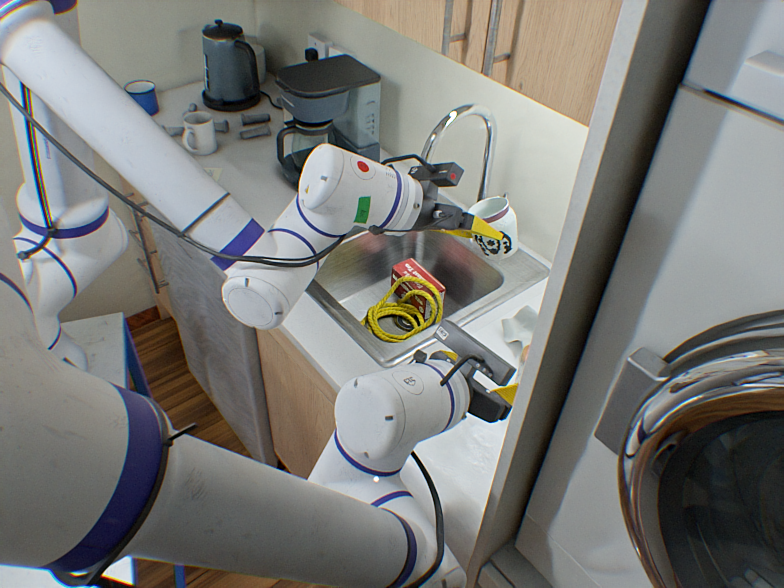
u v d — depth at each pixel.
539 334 0.605
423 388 0.776
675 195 0.487
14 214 1.950
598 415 0.660
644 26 0.405
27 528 0.313
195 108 1.917
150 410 0.393
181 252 1.684
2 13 0.747
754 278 0.464
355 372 1.188
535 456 0.790
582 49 0.821
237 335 1.575
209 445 0.460
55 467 0.314
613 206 0.527
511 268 1.430
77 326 1.404
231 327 1.590
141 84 1.903
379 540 0.626
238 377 1.742
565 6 0.815
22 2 0.759
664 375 0.527
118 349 1.358
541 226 1.435
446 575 0.701
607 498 0.704
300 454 1.708
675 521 0.591
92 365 1.323
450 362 0.931
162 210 0.865
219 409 2.133
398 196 0.942
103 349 1.357
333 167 0.885
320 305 1.316
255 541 0.470
